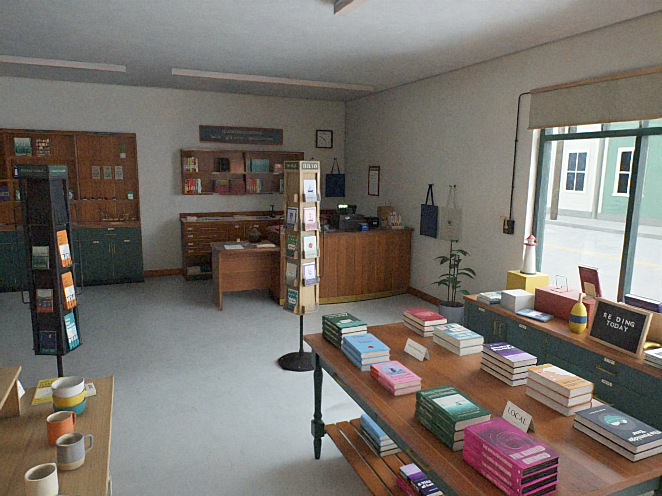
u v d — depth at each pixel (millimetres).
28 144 6437
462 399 1766
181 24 3862
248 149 7680
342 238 5894
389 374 2118
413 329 2851
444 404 1727
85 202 6691
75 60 5269
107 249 6735
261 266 6093
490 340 4175
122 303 5948
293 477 2667
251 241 6032
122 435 3056
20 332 4883
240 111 7536
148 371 4006
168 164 7245
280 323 5275
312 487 2586
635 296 3349
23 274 6387
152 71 5832
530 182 4551
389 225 6309
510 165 4757
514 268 4780
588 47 3896
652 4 3248
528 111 4509
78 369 4026
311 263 4034
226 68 5590
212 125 7405
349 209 6354
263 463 2789
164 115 7115
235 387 3739
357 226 6306
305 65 5363
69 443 1591
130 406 3423
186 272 7074
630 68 3584
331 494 2533
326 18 3654
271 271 6157
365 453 2563
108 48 4700
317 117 8045
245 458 2834
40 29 4064
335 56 4906
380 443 2516
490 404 1971
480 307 4264
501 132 4847
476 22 3701
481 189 5166
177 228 7445
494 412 1907
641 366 2908
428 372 2271
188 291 6555
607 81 3719
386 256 6223
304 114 7949
